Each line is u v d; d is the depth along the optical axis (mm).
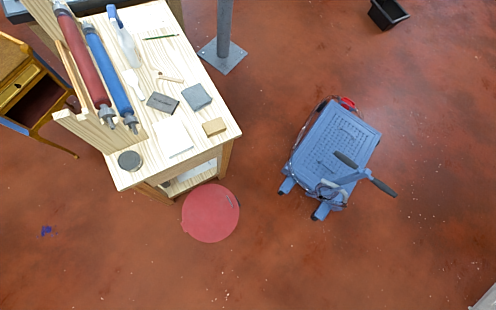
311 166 1645
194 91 909
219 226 1168
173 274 1449
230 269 1504
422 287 1642
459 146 2119
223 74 2022
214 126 859
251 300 1461
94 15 993
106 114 652
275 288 1504
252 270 1521
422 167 1987
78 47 712
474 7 2885
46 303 1316
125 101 768
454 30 2679
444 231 1812
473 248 1798
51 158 1582
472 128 2214
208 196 1210
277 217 1664
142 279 1416
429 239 1772
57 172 1557
